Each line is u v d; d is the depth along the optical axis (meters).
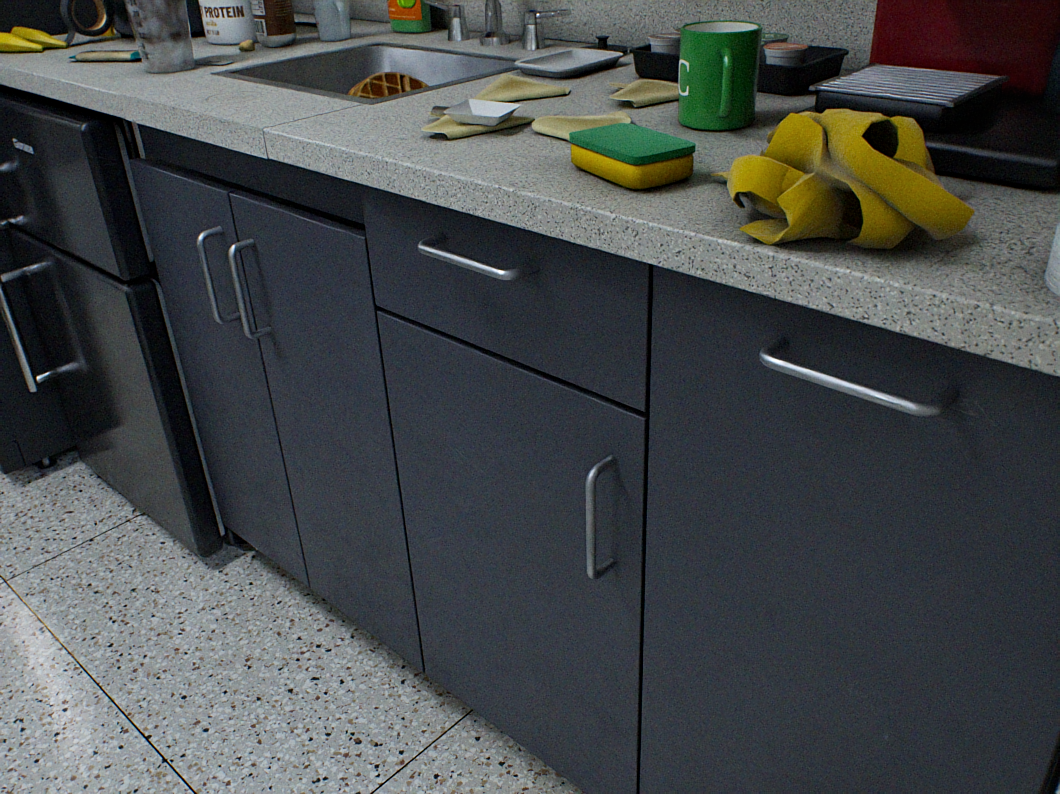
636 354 0.834
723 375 0.774
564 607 1.071
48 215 1.596
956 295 0.579
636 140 0.811
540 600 1.100
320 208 1.132
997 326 0.567
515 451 1.018
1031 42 0.859
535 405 0.962
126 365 1.621
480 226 0.911
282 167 1.154
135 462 1.802
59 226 1.580
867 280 0.614
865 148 0.609
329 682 1.532
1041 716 0.693
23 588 1.771
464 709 1.471
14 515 1.980
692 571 0.896
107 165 1.399
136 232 1.464
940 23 0.906
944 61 0.917
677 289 0.772
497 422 1.019
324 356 1.228
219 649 1.608
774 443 0.766
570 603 1.059
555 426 0.953
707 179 0.811
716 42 0.906
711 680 0.941
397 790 1.346
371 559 1.369
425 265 0.998
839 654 0.807
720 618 0.895
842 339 0.684
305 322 1.227
